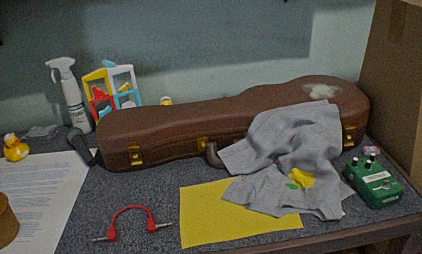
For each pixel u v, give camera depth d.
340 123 0.617
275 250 0.473
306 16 0.827
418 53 0.507
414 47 0.515
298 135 0.609
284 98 0.706
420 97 0.520
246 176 0.637
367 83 0.712
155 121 0.678
